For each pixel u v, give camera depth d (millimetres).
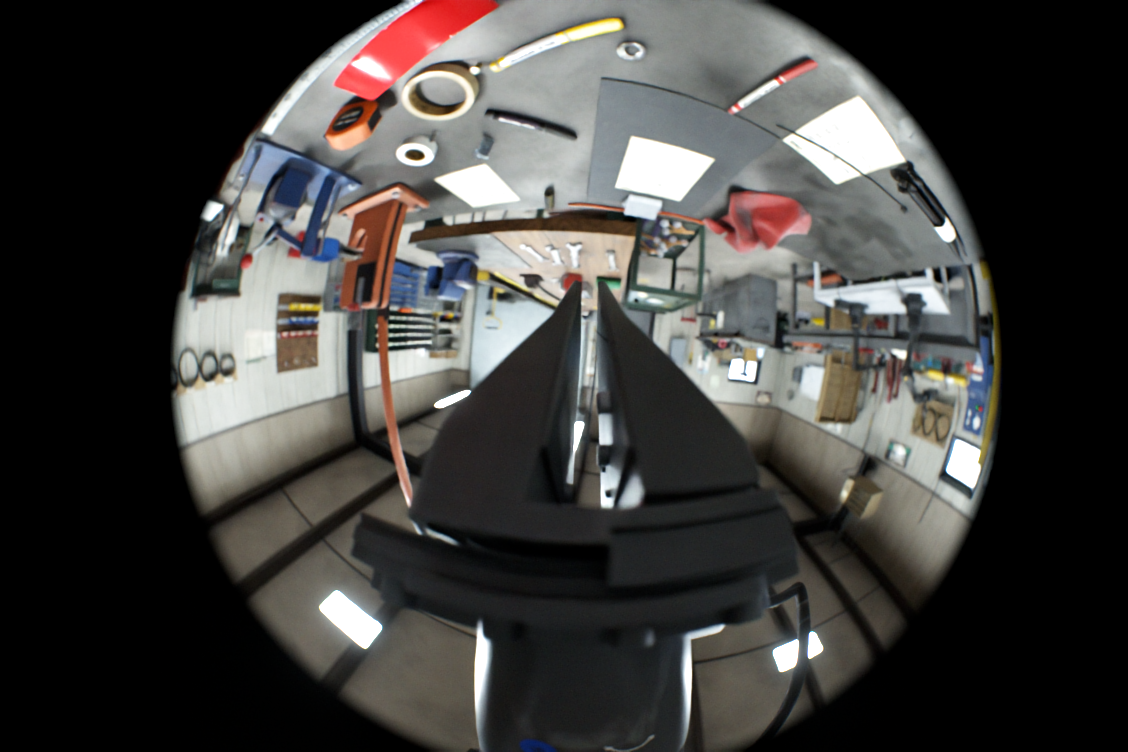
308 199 238
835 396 2963
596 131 247
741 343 3304
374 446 3391
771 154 199
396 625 1020
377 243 383
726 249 2357
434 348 5863
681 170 308
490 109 193
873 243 244
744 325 3060
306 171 147
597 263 911
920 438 1317
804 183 221
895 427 1973
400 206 394
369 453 3499
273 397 1619
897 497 1569
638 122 217
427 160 266
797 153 169
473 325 6459
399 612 1193
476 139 255
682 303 2066
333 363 2843
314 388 2454
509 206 511
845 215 231
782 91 83
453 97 153
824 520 2749
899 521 1284
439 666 788
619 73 135
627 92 164
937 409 1022
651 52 96
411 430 4863
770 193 290
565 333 62
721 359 5580
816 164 167
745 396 6131
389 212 371
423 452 4230
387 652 654
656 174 335
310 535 1245
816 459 4273
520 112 207
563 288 1109
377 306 423
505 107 193
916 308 472
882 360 974
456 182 377
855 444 2945
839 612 985
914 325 517
